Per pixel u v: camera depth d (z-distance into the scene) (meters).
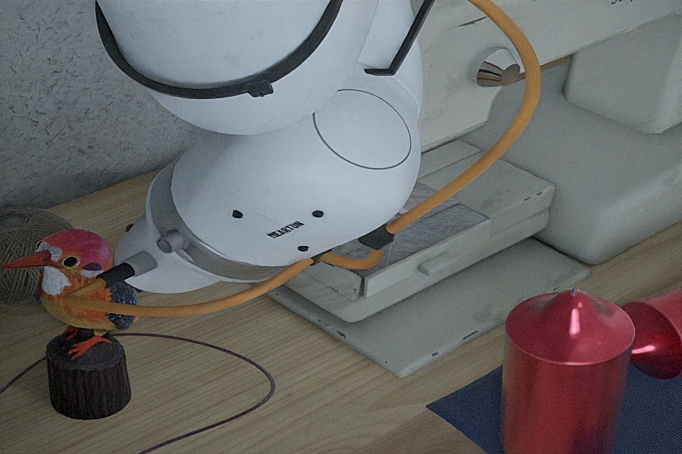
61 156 0.884
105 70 0.861
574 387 0.591
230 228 0.488
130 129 0.914
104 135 0.899
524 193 0.787
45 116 0.850
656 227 0.840
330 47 0.399
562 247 0.824
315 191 0.457
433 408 0.705
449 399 0.712
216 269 0.519
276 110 0.407
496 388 0.721
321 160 0.453
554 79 0.928
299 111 0.413
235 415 0.693
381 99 0.481
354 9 0.406
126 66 0.400
